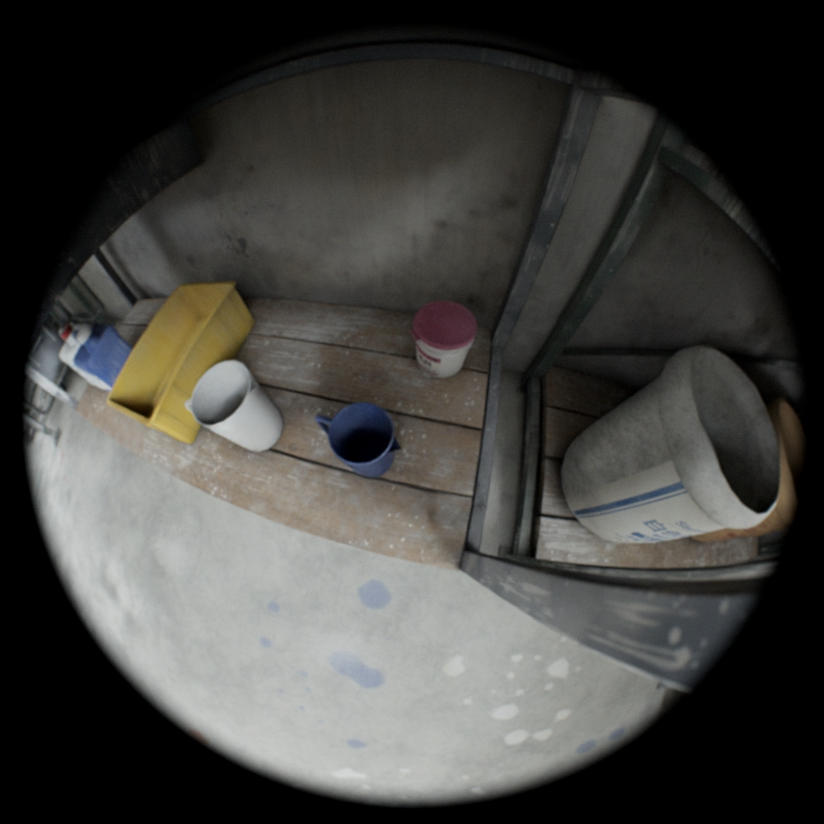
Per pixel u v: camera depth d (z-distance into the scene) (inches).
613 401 28.39
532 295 23.13
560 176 11.15
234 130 11.15
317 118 11.40
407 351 25.44
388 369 24.57
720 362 12.35
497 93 8.70
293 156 14.26
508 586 8.94
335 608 22.59
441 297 26.20
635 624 2.85
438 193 16.50
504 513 26.98
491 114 10.19
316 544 25.23
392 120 11.62
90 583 17.69
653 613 2.60
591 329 24.44
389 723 16.92
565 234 16.73
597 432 18.60
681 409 10.05
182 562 22.76
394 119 11.54
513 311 22.28
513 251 19.60
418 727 16.74
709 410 15.38
